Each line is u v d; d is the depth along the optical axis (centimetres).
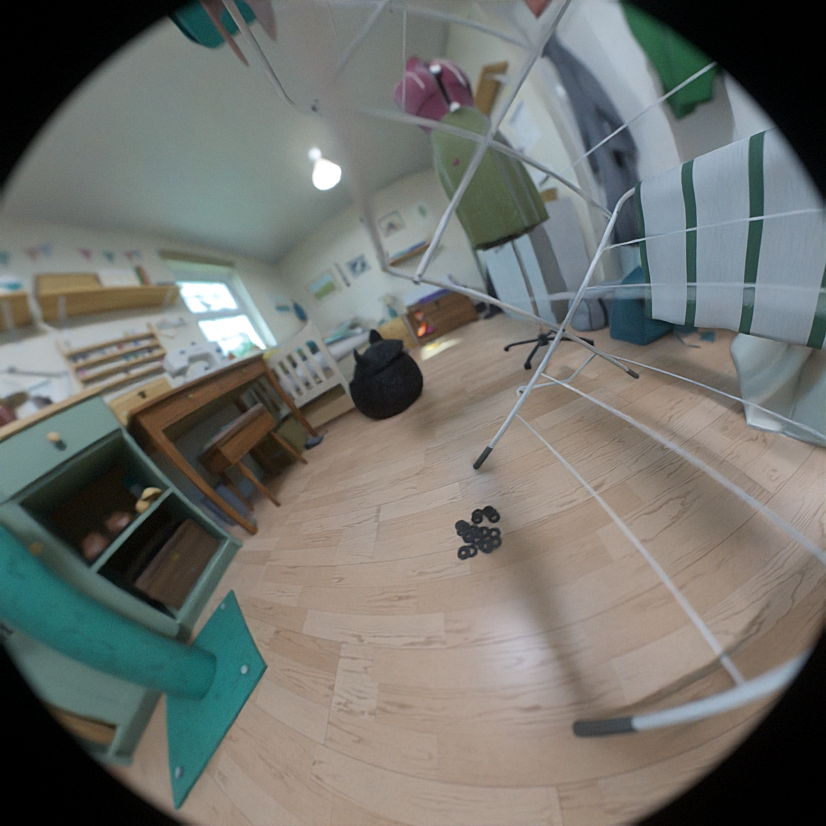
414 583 32.5
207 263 123.7
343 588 36.7
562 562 23.5
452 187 53.9
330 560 45.2
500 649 17.6
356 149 5.3
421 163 162.4
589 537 23.9
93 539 21.0
